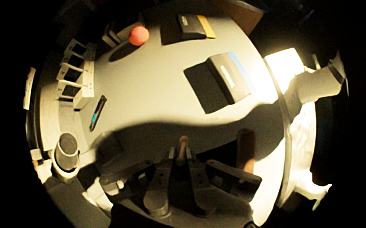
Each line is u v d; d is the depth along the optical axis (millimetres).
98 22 199
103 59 231
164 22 225
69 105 177
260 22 1107
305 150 184
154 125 214
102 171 219
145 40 201
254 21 345
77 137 189
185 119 212
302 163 180
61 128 116
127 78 222
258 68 208
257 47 1097
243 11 284
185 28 186
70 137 52
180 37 220
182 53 217
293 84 203
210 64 184
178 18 188
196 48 216
